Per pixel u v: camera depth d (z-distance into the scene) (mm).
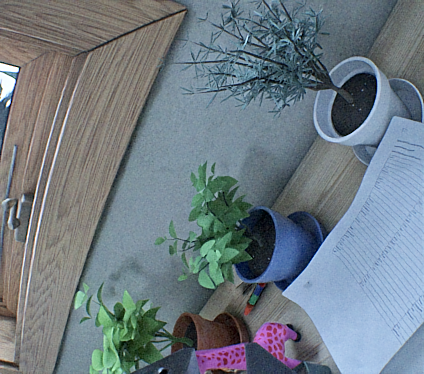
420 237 353
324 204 506
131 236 596
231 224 423
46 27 360
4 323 823
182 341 565
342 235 455
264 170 579
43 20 354
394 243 383
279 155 568
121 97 437
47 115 578
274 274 449
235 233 438
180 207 584
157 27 396
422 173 368
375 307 383
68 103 439
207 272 692
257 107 510
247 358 106
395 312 356
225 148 538
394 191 400
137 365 559
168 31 402
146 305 712
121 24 383
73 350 761
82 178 490
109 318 476
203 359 394
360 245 429
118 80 423
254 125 526
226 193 444
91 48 391
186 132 508
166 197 566
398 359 306
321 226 483
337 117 404
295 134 552
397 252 376
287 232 451
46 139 603
